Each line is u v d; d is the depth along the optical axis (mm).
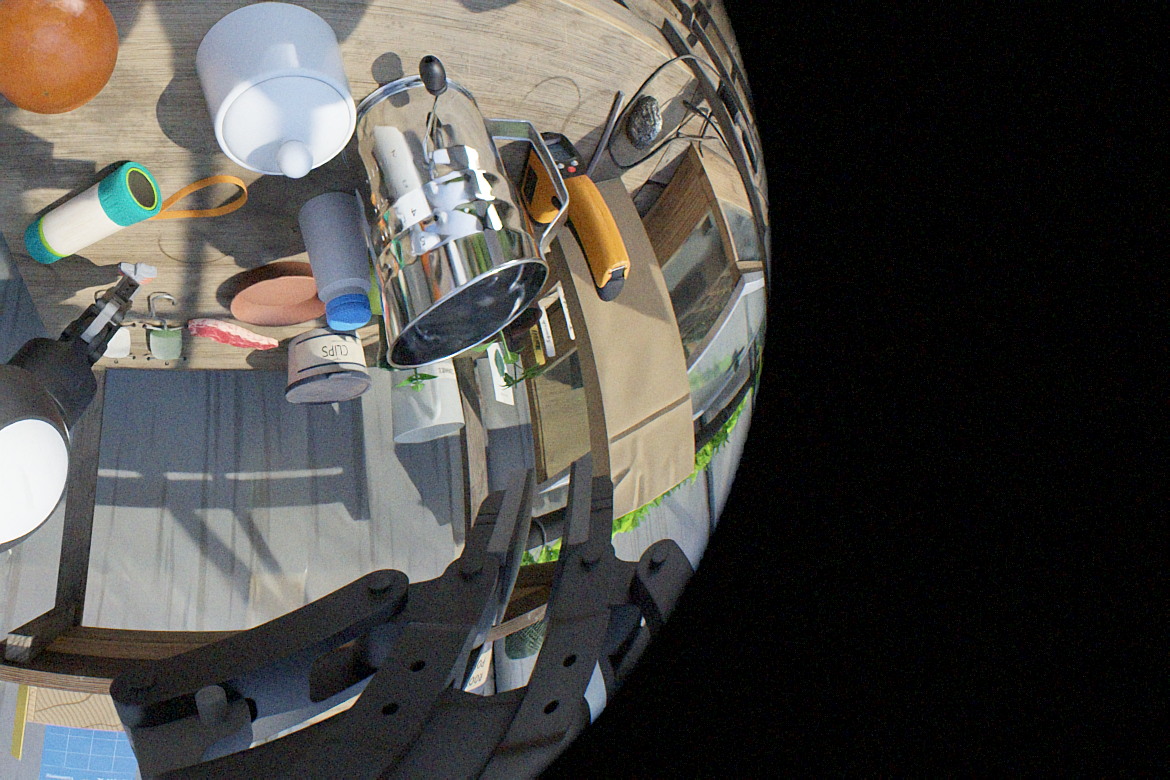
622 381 225
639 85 198
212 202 435
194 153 387
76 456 729
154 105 351
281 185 404
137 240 497
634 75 194
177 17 287
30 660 361
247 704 59
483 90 276
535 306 366
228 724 55
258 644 68
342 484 926
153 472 889
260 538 779
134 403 968
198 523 819
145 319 645
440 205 241
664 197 266
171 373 987
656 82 182
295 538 886
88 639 490
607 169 288
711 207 166
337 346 598
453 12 234
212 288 562
